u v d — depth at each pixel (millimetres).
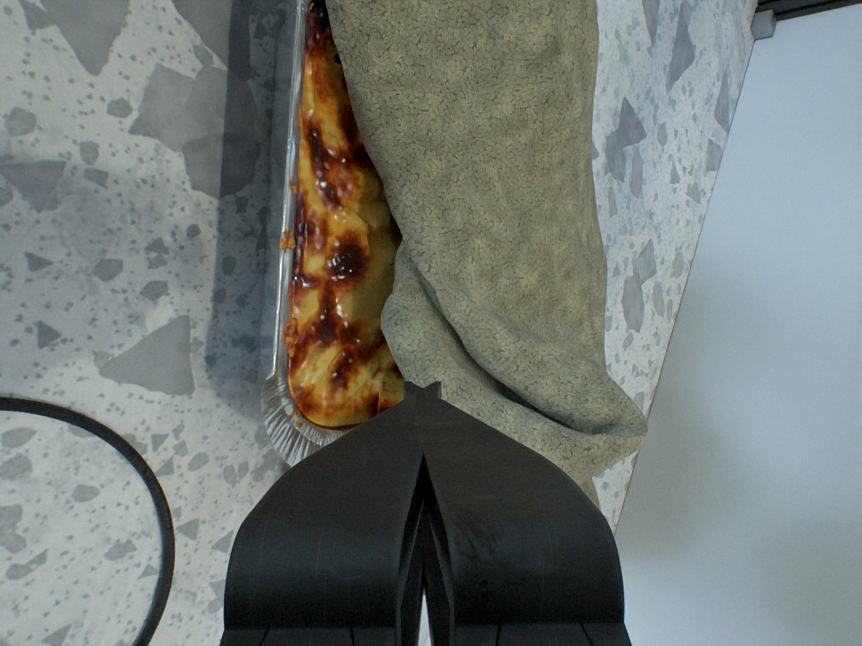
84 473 212
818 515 433
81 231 204
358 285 244
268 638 67
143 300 220
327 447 97
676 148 529
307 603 67
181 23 220
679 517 489
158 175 220
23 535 200
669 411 530
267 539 70
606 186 449
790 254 523
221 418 246
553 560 69
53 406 199
